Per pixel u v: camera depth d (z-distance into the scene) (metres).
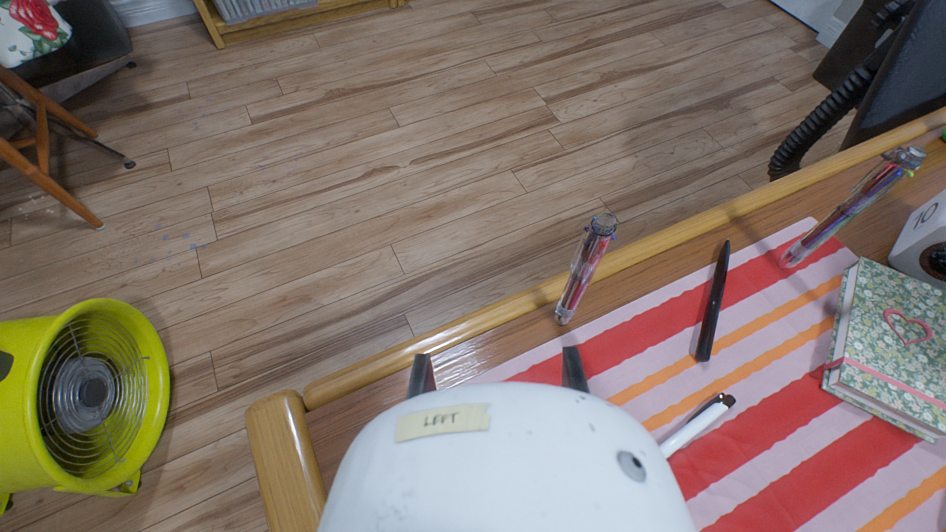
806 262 0.417
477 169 1.473
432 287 1.237
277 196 1.394
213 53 1.768
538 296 0.392
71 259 1.257
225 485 0.968
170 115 1.575
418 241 1.317
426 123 1.584
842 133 1.607
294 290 1.222
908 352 0.347
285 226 1.334
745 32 1.932
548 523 0.066
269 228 1.329
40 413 0.719
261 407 0.336
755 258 0.418
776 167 0.974
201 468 0.985
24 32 0.987
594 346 0.368
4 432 0.678
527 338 0.371
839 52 1.652
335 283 1.236
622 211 1.394
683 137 1.577
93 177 1.417
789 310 0.390
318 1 1.810
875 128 0.656
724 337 0.375
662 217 1.385
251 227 1.329
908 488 0.317
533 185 1.442
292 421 0.332
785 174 0.971
